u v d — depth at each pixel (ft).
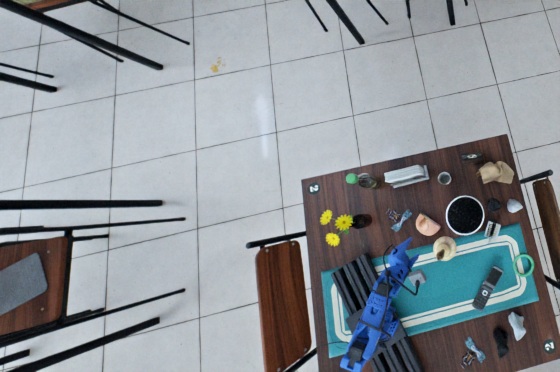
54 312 3.621
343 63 6.138
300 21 6.339
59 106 5.734
